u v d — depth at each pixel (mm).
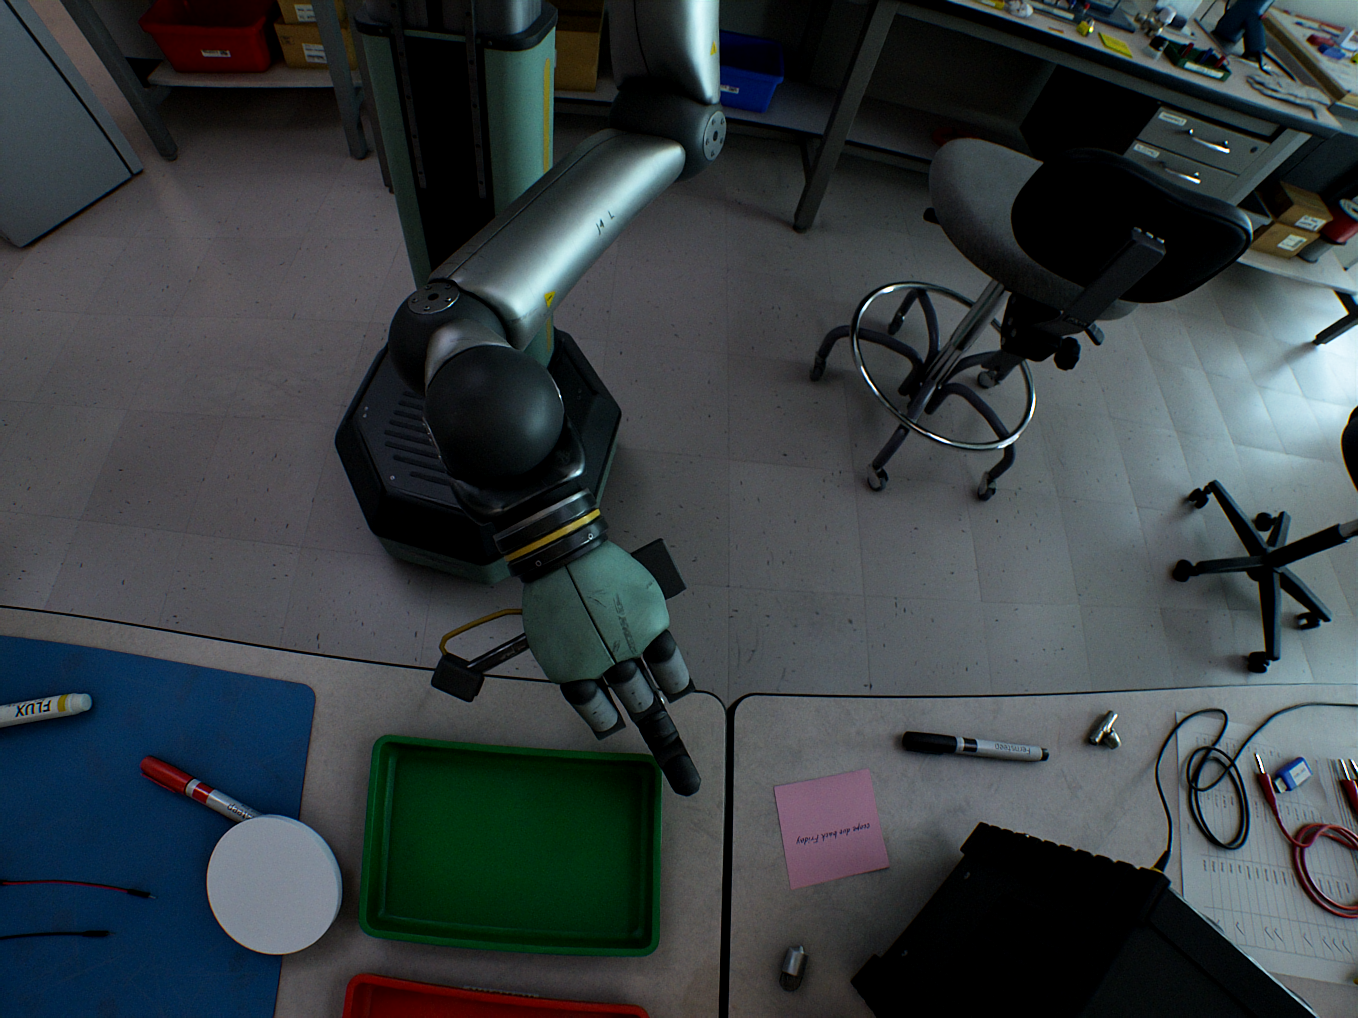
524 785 424
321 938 358
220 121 1826
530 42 619
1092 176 738
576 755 419
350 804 400
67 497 1220
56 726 378
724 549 1414
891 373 1698
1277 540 1531
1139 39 1287
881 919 415
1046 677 1389
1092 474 1670
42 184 1450
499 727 441
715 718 466
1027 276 991
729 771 453
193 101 1861
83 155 1501
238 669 424
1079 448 1702
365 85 1405
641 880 407
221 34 1495
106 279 1488
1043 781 474
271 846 352
